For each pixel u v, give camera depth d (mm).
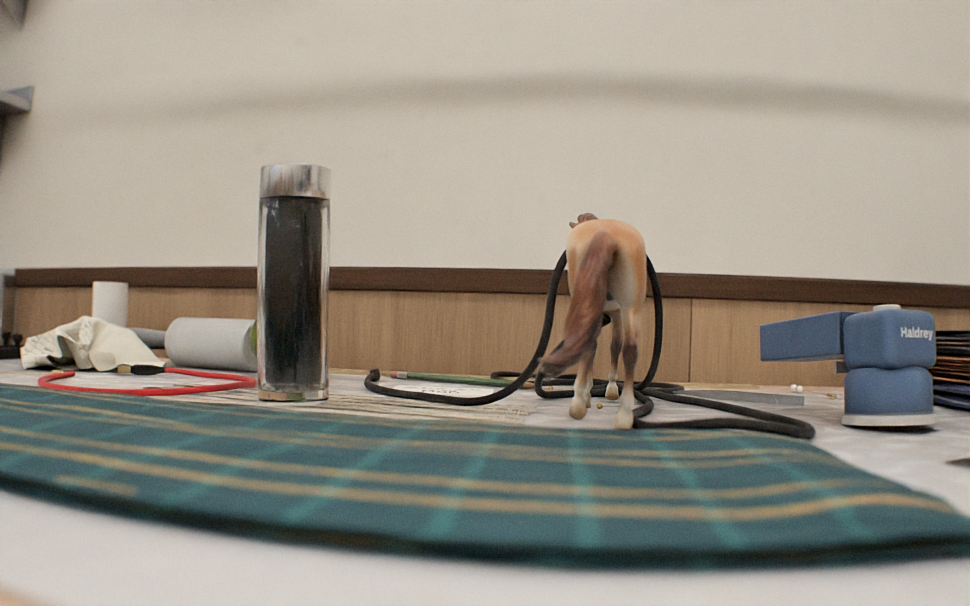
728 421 291
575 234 372
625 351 343
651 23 726
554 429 292
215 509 146
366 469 192
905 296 665
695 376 710
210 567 123
